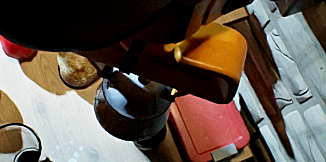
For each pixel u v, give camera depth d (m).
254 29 0.680
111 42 0.206
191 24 0.291
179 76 0.374
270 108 0.722
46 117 0.772
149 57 0.340
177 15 0.271
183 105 0.765
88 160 0.754
